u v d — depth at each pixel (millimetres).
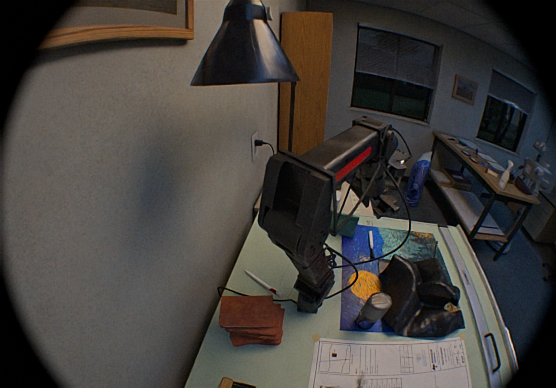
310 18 964
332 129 2887
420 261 626
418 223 837
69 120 170
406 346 430
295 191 284
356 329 487
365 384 365
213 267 695
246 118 819
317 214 245
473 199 2157
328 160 270
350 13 1928
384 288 566
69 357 157
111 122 242
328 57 1088
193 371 385
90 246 230
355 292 583
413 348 422
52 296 156
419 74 2177
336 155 279
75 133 184
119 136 264
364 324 497
